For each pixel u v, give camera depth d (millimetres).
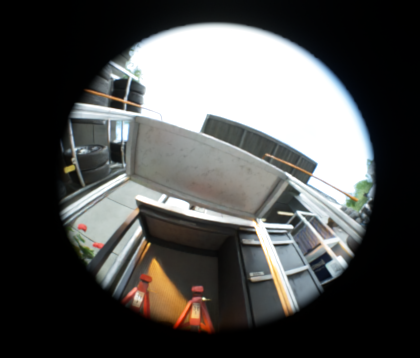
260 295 246
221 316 281
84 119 504
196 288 355
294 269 344
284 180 475
